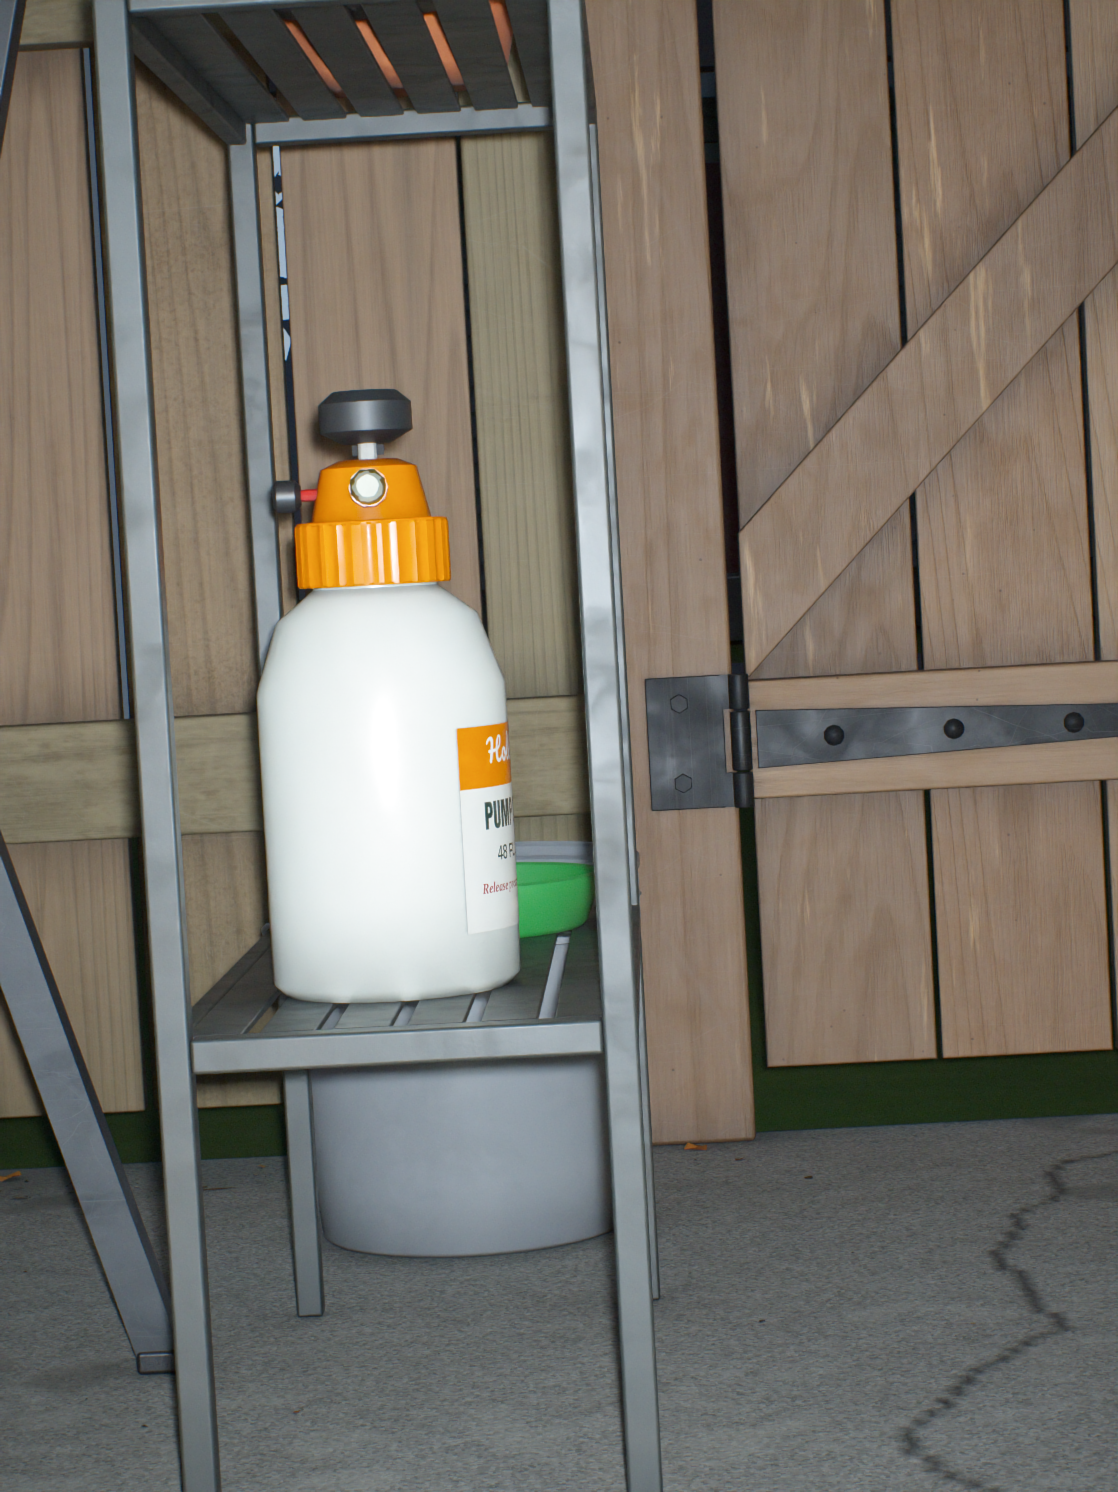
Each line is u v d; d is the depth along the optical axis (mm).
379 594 1671
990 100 2593
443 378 2615
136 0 1536
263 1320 2072
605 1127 2267
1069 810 2621
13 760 2600
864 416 2571
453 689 1659
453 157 2606
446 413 2617
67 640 2634
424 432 2618
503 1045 1557
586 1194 2255
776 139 2598
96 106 2611
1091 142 2556
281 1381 1913
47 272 2619
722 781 2584
